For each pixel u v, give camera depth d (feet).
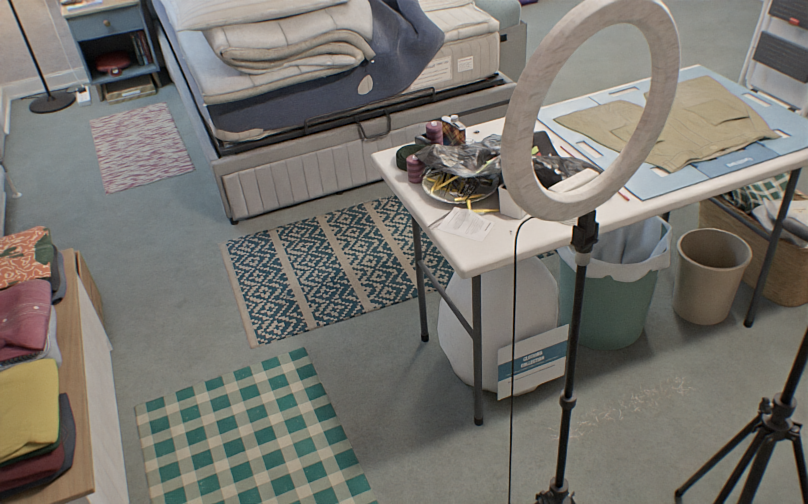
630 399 7.428
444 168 6.130
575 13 2.593
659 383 7.555
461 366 7.434
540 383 7.339
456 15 10.685
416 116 10.605
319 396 7.778
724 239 8.111
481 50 10.547
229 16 9.000
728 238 8.072
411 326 8.530
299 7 9.167
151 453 7.358
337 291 9.124
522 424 7.287
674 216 9.819
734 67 13.229
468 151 6.296
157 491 6.994
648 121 3.181
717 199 8.503
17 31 14.038
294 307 8.953
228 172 9.946
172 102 13.931
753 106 7.093
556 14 15.968
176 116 13.436
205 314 8.986
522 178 2.821
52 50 14.470
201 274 9.627
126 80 14.699
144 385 8.117
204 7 9.015
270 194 10.384
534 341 6.901
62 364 6.340
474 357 6.704
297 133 10.205
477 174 5.927
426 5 11.014
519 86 2.624
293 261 9.684
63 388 6.110
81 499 5.338
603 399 7.456
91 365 7.084
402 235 9.955
